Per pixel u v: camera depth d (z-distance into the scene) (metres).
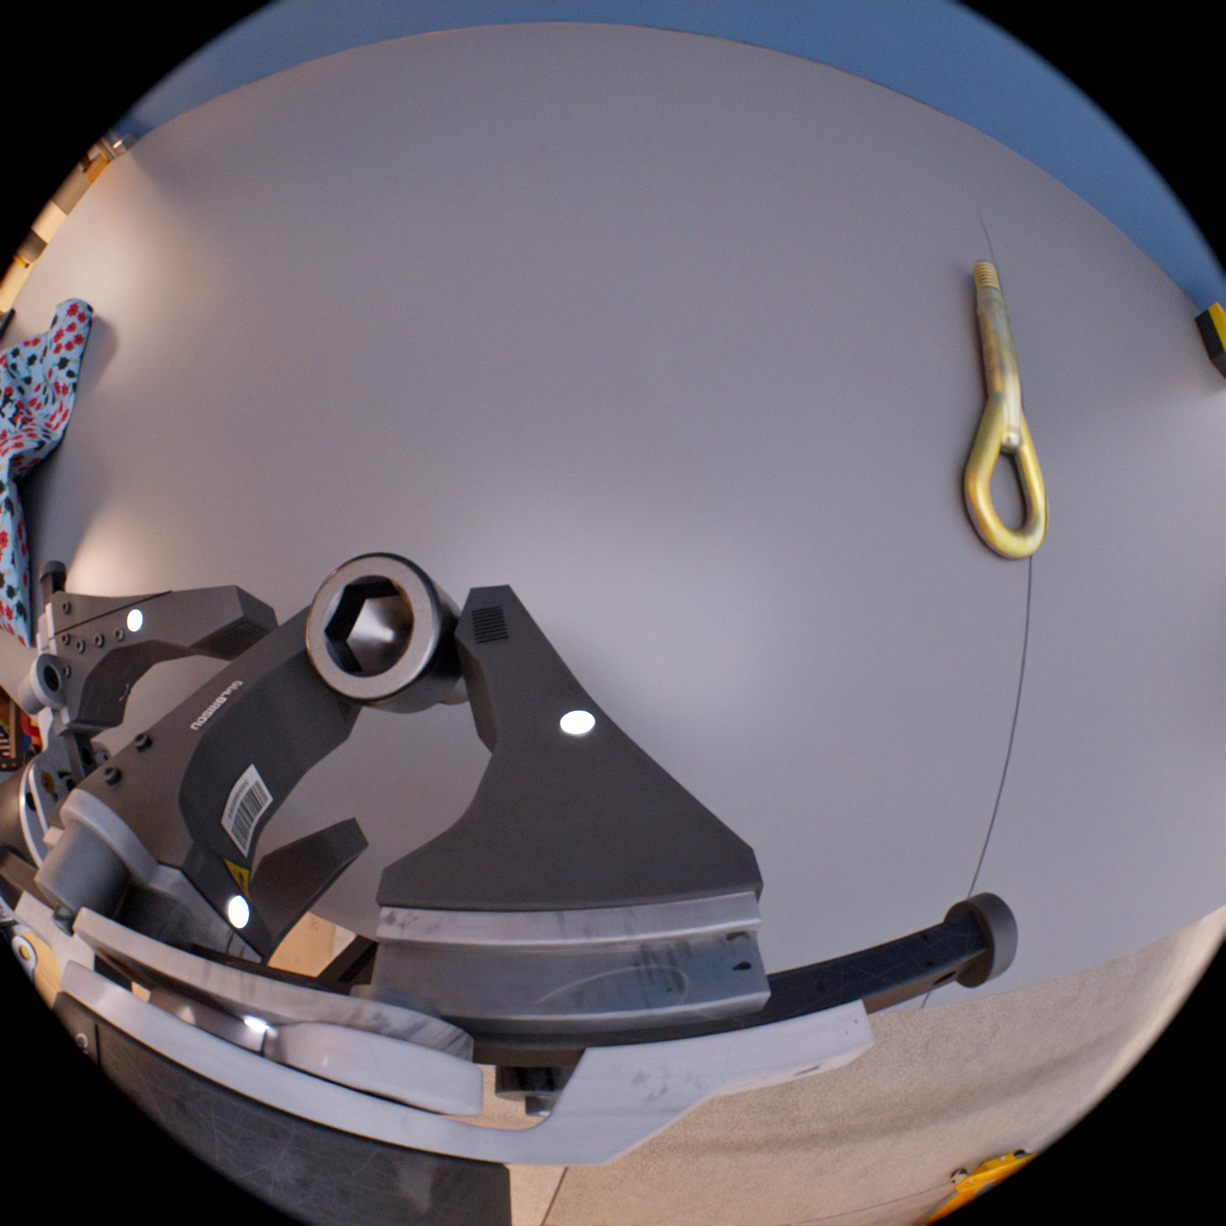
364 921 0.193
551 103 0.254
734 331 0.228
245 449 0.219
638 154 0.245
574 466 0.218
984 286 0.219
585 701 0.080
